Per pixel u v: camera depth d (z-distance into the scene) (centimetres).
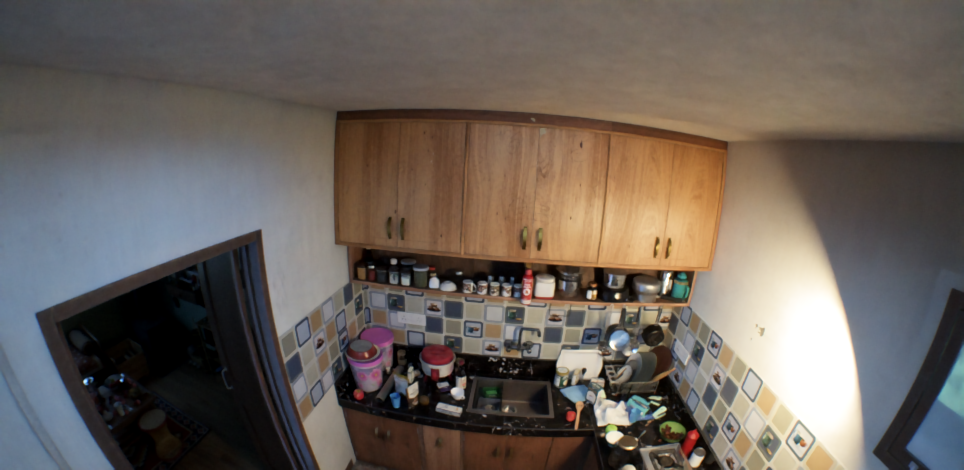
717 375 157.3
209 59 56.9
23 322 22.6
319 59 74.5
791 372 98.2
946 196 35.5
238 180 110.6
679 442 164.1
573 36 58.3
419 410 200.7
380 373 216.1
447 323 251.6
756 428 108.9
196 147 84.8
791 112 71.9
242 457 178.6
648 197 183.6
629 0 39.0
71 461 24.6
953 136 29.3
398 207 195.4
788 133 101.4
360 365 203.4
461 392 221.0
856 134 66.3
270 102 123.6
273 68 76.6
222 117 95.6
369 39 63.1
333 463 178.9
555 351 249.9
